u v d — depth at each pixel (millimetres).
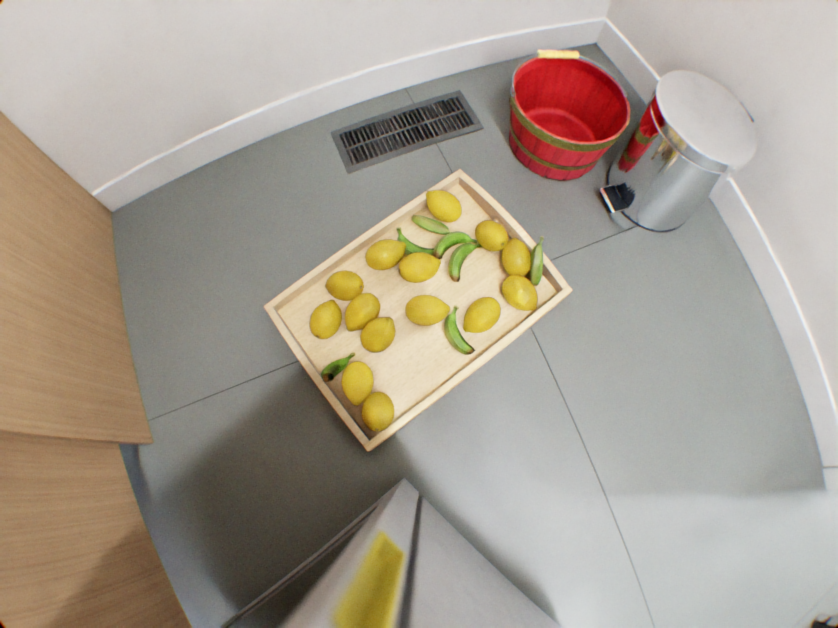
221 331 930
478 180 1011
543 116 1052
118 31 592
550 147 876
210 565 798
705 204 994
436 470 851
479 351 896
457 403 884
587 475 840
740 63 706
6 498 401
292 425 877
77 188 860
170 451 863
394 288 933
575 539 806
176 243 988
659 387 881
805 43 506
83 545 522
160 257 980
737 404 864
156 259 979
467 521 824
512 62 1112
